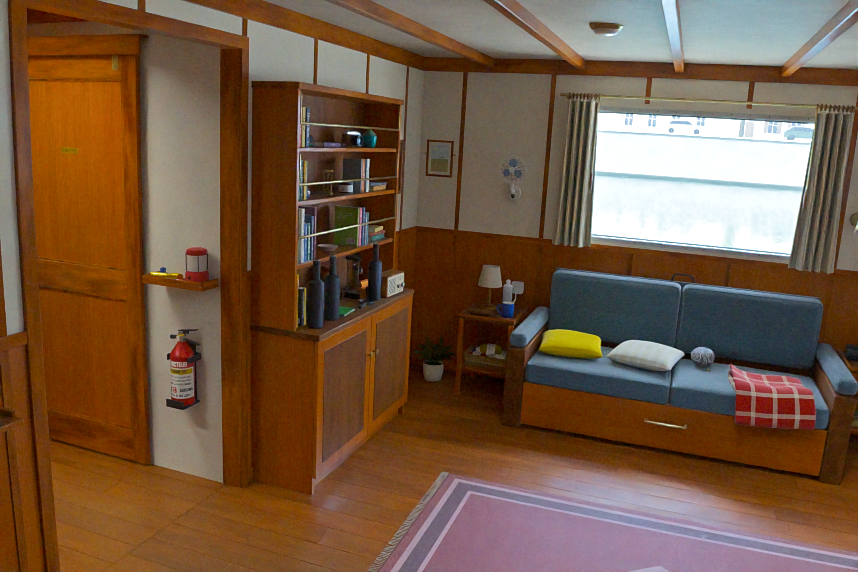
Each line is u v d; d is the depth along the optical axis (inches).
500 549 117.50
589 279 181.59
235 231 123.45
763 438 149.69
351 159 149.31
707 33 127.40
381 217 166.47
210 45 114.30
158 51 122.76
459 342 186.99
